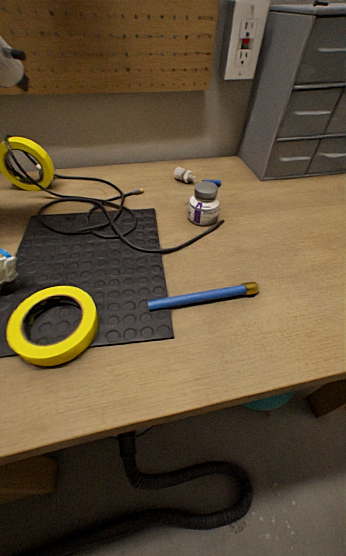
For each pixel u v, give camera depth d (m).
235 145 0.735
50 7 0.456
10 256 0.357
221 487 0.938
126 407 0.289
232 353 0.335
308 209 0.569
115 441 1.027
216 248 0.474
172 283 0.415
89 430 0.273
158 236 0.487
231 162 0.723
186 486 0.938
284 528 0.875
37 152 0.532
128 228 0.502
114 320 0.360
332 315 0.379
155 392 0.300
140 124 0.641
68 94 0.566
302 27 0.457
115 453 1.000
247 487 0.912
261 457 1.001
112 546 0.840
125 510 0.893
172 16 0.495
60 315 0.364
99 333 0.346
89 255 0.448
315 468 0.984
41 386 0.302
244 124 0.689
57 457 0.989
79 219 0.519
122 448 0.763
